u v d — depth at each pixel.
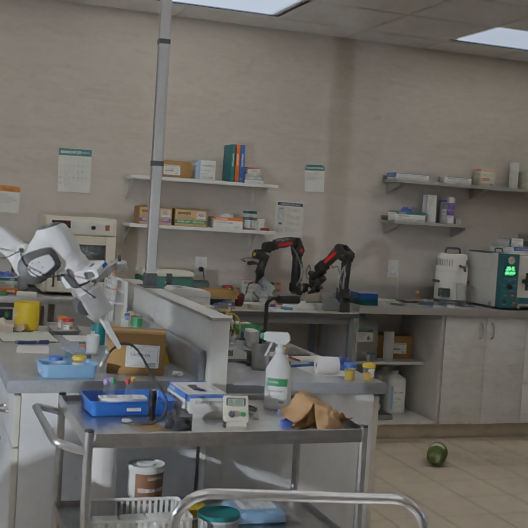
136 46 6.435
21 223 6.254
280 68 6.781
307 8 5.992
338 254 6.308
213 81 6.625
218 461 3.253
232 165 6.486
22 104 6.212
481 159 7.362
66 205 6.343
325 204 6.955
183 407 2.907
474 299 7.091
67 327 4.194
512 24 6.079
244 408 2.814
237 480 3.317
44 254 2.598
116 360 3.294
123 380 3.185
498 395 6.809
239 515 2.768
